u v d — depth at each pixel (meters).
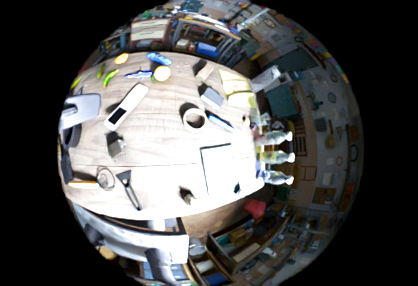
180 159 0.304
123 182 0.204
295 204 1.541
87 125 0.120
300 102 1.460
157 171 0.265
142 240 0.222
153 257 0.166
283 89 1.518
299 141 1.581
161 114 0.280
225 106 0.407
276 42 1.090
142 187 0.235
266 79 1.380
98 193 0.134
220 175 0.363
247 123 0.445
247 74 1.836
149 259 0.144
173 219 0.719
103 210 0.126
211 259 0.710
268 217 1.395
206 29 1.127
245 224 1.209
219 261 0.712
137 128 0.240
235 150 0.415
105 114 0.171
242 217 1.438
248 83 0.523
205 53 0.977
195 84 0.343
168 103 0.291
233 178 0.393
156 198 0.253
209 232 1.080
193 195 0.298
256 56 1.969
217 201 0.358
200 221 1.064
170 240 0.296
